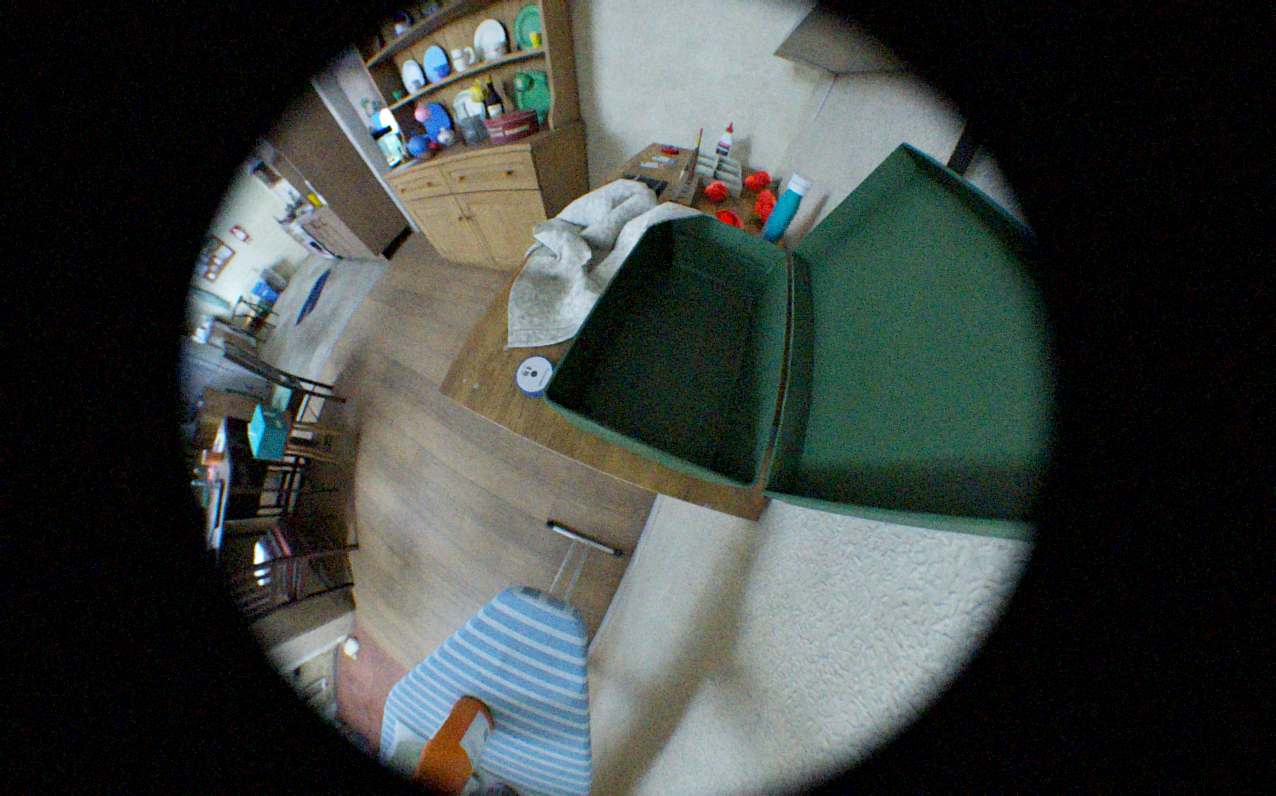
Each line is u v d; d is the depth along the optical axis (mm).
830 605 113
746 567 260
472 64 361
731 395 320
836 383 168
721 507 279
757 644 154
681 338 349
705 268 379
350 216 972
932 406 73
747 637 173
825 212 292
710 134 600
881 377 120
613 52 357
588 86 506
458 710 93
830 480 136
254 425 393
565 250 357
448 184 737
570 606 185
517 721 111
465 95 499
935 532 63
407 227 1686
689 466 179
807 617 126
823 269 227
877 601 77
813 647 99
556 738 104
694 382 328
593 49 350
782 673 103
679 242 351
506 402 321
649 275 387
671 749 107
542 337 349
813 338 218
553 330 353
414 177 683
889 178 100
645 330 353
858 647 67
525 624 165
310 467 838
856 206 150
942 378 69
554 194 833
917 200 82
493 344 350
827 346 194
